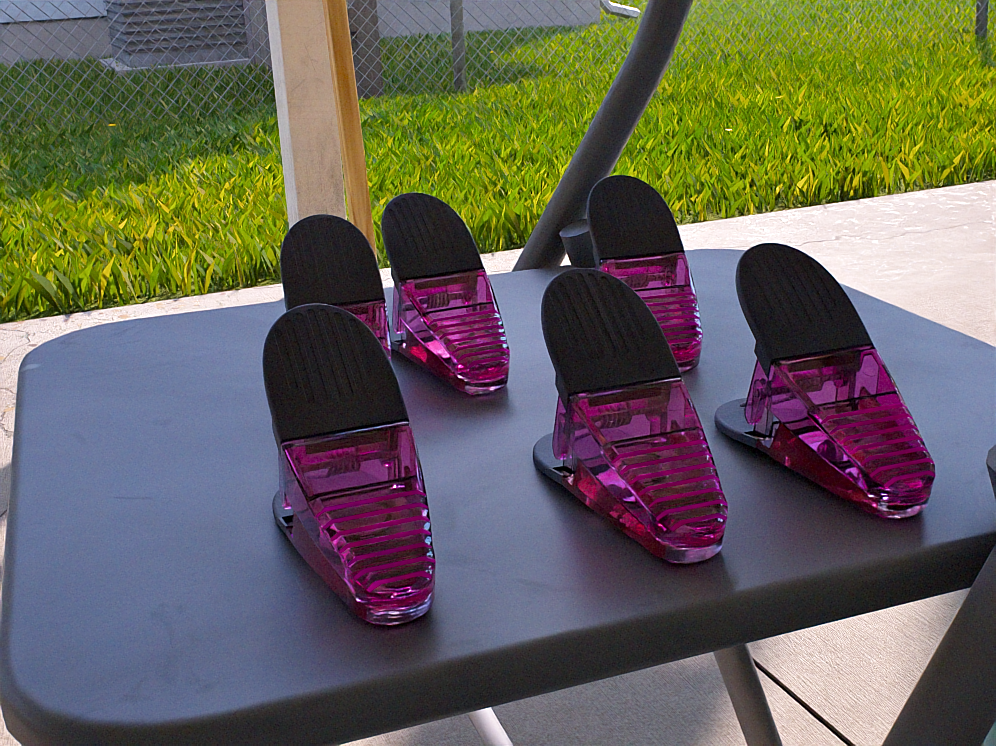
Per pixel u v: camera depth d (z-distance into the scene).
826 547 0.358
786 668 1.130
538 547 0.367
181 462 0.442
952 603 1.222
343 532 0.332
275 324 0.377
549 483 0.409
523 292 0.630
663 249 0.537
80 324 2.304
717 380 0.494
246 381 0.521
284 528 0.372
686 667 1.140
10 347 2.191
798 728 1.046
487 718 0.721
